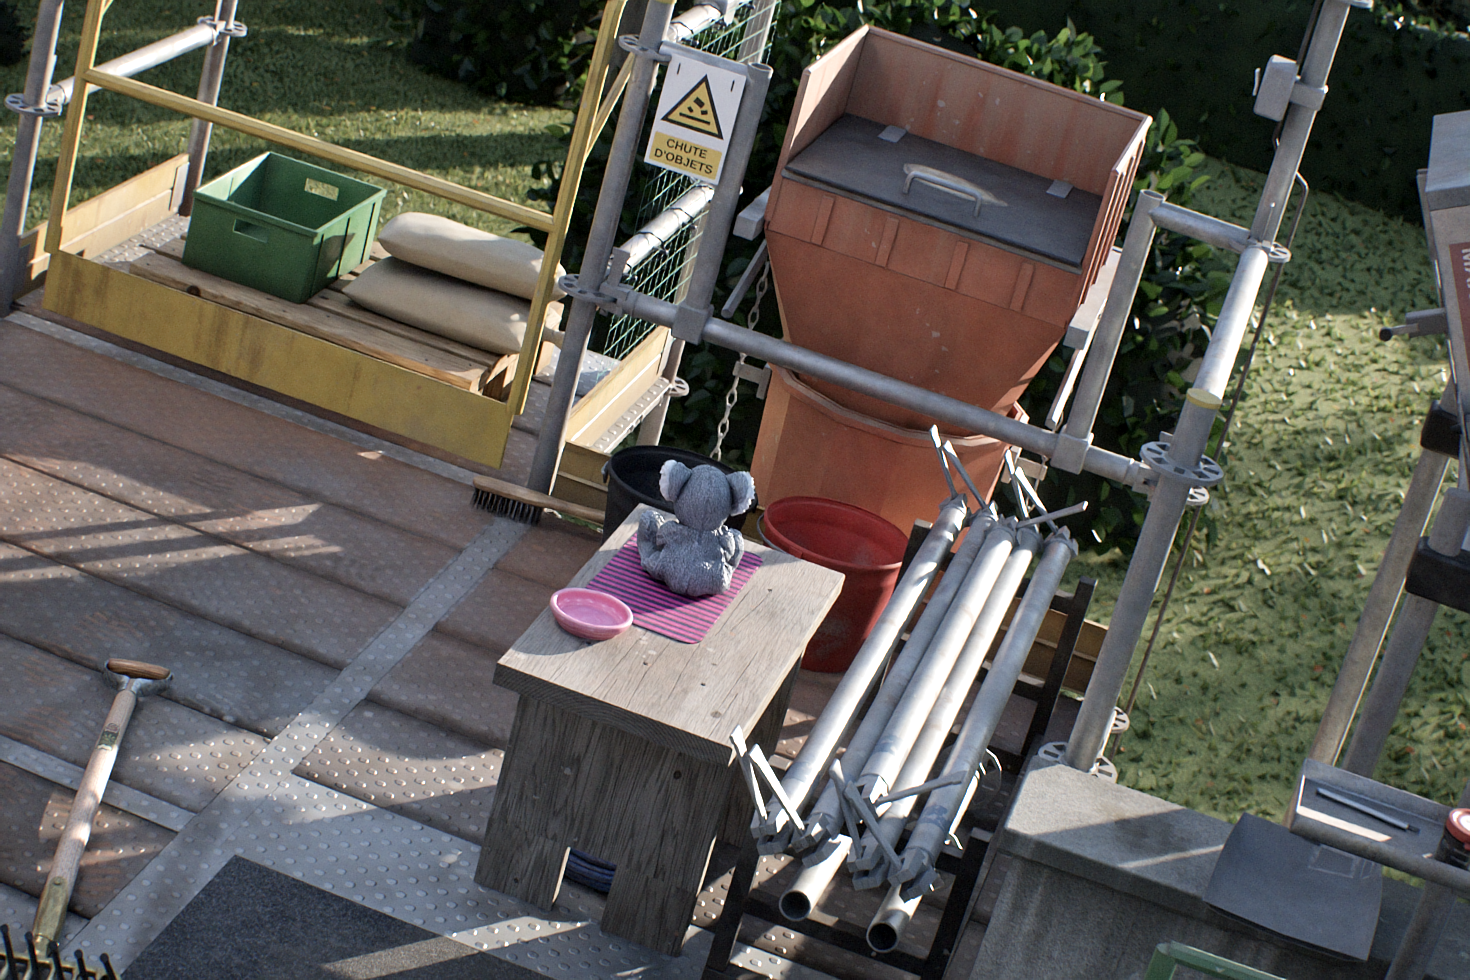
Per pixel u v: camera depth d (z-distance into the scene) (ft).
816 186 17.457
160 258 19.538
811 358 17.655
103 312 19.042
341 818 14.343
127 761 14.296
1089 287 17.566
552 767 13.773
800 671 17.234
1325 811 11.492
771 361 17.731
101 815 13.765
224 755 14.608
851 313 17.759
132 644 15.426
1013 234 17.300
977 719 14.167
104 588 15.932
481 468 18.812
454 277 19.738
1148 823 12.919
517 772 13.835
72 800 13.817
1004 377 17.661
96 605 15.723
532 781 13.829
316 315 19.284
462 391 18.502
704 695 13.356
